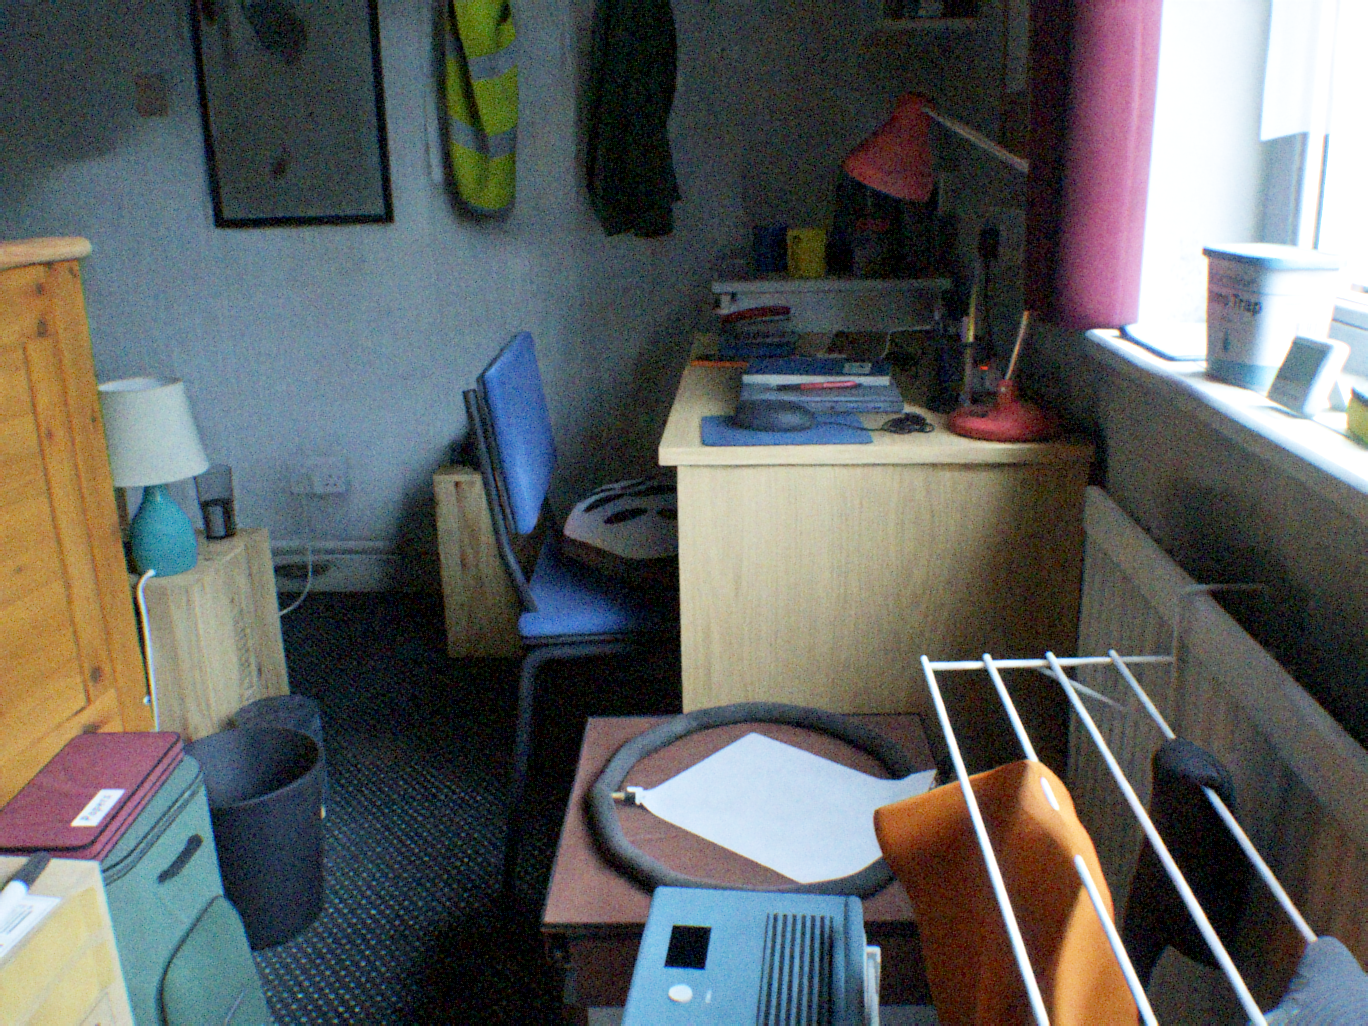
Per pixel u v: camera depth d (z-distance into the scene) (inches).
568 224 110.41
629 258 111.04
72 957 40.08
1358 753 25.96
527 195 109.82
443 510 101.08
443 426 116.71
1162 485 48.43
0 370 59.71
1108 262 44.18
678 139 107.68
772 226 100.24
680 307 112.13
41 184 111.69
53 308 62.99
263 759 70.67
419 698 97.04
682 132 107.48
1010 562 57.60
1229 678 32.75
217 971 50.81
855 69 105.11
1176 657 36.24
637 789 51.13
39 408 62.34
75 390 64.89
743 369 76.78
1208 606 34.72
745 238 109.96
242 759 70.37
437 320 113.67
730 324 89.71
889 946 43.04
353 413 116.79
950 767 52.08
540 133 108.13
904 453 56.05
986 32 83.89
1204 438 43.70
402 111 108.15
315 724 76.97
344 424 117.17
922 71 104.86
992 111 82.33
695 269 111.02
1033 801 28.60
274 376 116.10
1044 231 46.45
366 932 67.29
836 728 56.26
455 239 111.33
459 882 71.99
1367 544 31.72
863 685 59.89
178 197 111.44
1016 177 75.10
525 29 105.53
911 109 56.31
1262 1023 20.63
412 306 113.39
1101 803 45.79
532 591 68.00
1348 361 42.64
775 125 106.88
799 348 84.58
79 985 40.36
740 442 56.92
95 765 50.49
